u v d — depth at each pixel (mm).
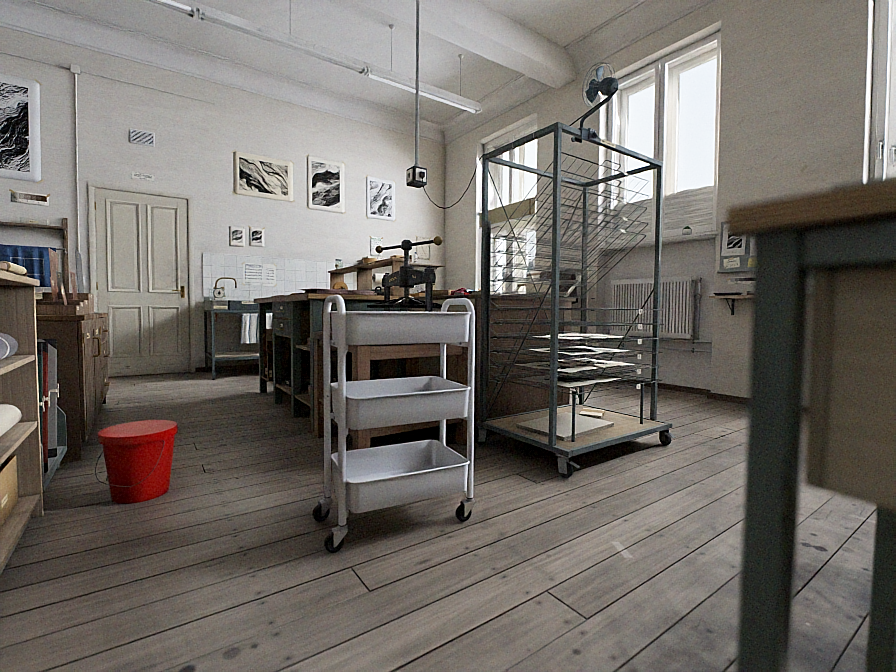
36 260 4491
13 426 1532
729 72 3844
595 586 1253
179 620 1096
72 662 960
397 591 1225
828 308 334
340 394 1405
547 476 2097
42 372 1765
